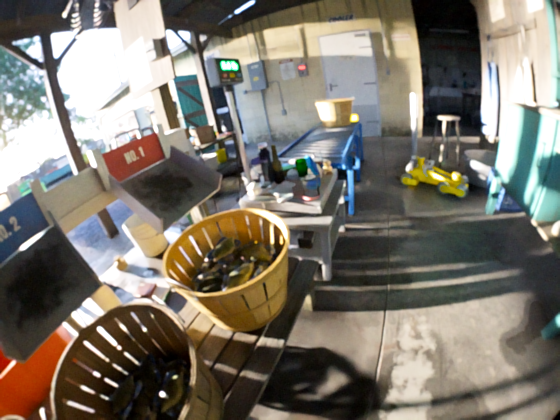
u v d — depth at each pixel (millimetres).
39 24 890
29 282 296
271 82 4033
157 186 697
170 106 1092
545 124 528
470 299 778
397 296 961
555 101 576
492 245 1003
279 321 718
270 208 1121
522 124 735
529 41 693
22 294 267
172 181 742
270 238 887
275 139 4711
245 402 462
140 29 817
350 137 1893
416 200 1688
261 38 3625
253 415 587
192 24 2794
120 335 500
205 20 3351
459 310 757
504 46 1060
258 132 4796
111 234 2073
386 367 662
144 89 1017
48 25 983
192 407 273
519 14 657
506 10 791
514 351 443
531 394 244
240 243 876
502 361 444
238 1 3058
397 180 2082
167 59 861
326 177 1232
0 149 6701
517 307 599
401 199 1755
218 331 709
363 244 1378
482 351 534
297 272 925
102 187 602
